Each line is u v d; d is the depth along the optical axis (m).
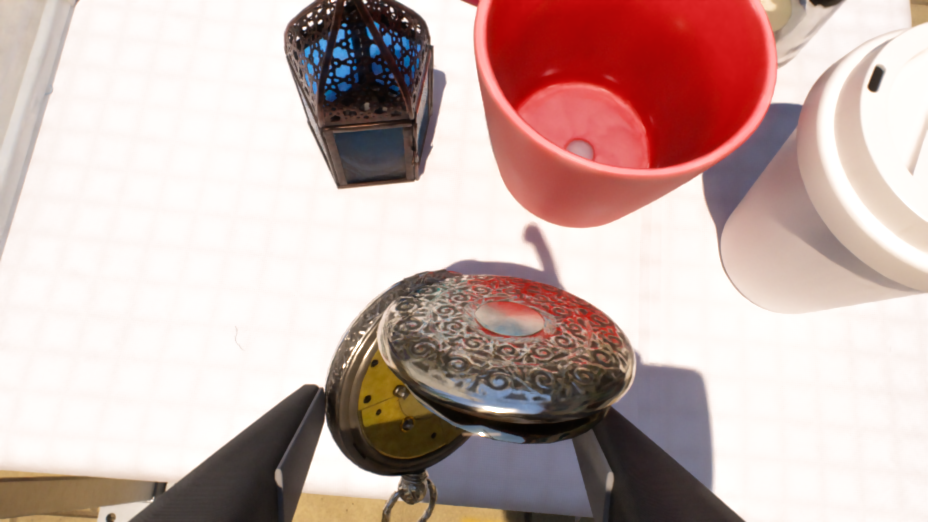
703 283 0.324
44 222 0.311
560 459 0.297
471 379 0.128
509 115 0.236
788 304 0.298
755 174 0.342
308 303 0.308
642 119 0.336
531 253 0.323
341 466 0.290
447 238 0.322
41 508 0.674
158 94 0.333
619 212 0.290
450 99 0.343
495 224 0.326
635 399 0.306
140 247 0.311
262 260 0.313
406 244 0.320
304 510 0.982
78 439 0.286
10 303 0.300
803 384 0.313
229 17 0.347
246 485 0.113
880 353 0.320
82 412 0.289
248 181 0.323
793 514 0.298
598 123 0.336
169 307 0.304
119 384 0.293
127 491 0.861
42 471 0.292
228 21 0.346
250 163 0.326
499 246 0.323
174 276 0.308
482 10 0.247
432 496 0.194
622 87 0.336
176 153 0.325
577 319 0.152
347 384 0.158
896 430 0.311
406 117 0.270
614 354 0.142
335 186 0.326
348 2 0.281
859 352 0.320
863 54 0.228
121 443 0.287
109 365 0.295
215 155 0.326
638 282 0.322
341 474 0.290
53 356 0.295
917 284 0.215
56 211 0.313
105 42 0.339
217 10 0.349
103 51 0.337
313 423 0.147
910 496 0.303
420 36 0.266
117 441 0.287
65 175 0.318
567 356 0.138
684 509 0.109
